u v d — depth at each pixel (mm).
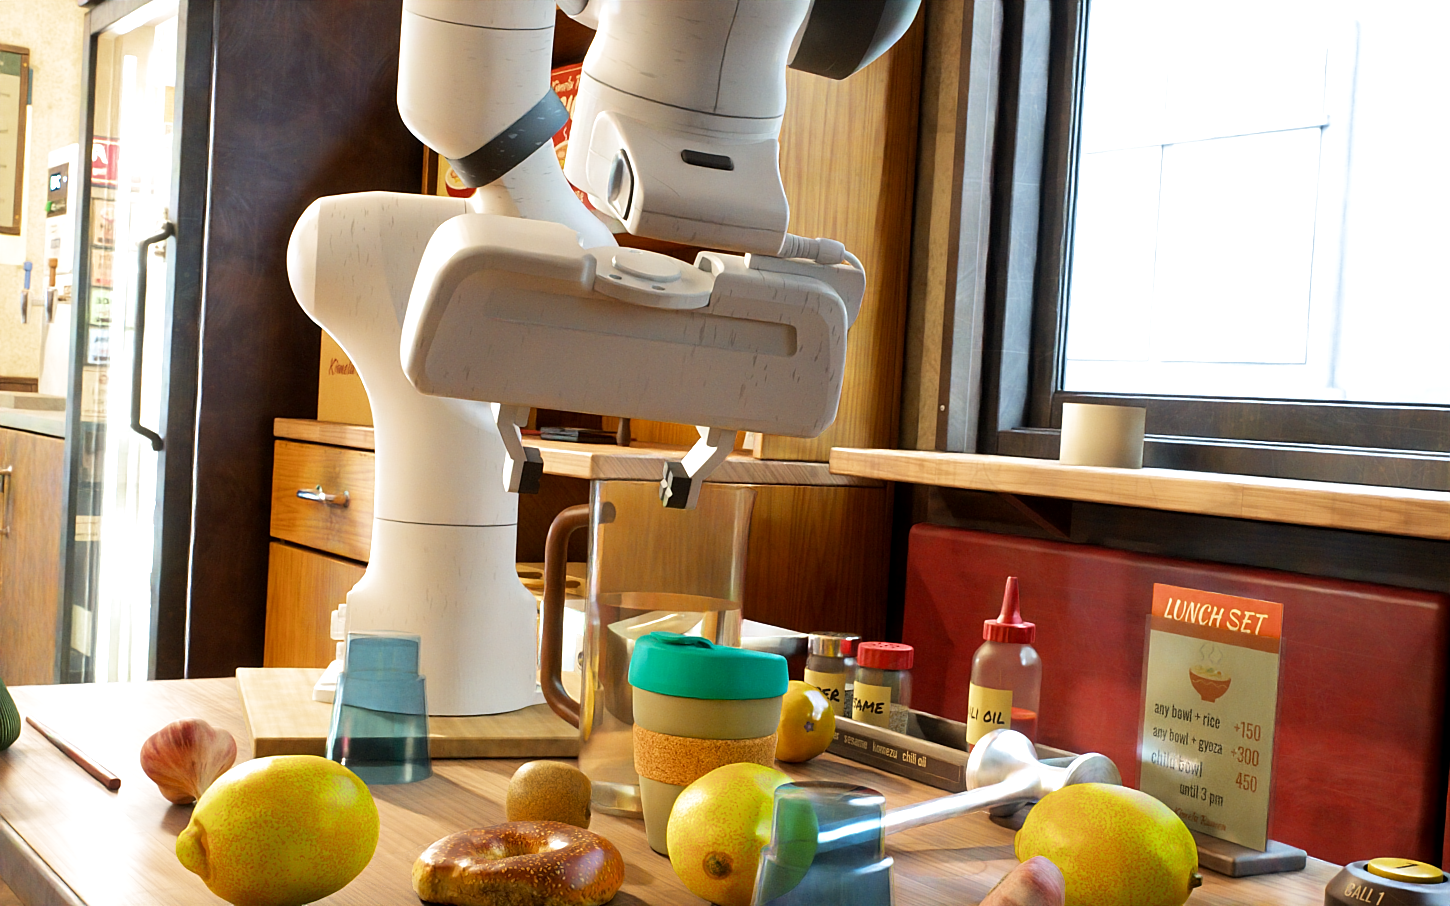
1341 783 1465
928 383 2004
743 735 957
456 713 1269
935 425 1991
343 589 2339
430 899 852
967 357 1933
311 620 2432
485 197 1263
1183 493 1470
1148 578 1646
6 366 5131
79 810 997
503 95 1223
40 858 896
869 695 1293
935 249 2000
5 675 3421
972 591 1847
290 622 2499
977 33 1911
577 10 751
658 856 973
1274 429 1684
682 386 770
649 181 663
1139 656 1653
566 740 1220
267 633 2576
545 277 723
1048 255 1942
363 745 1176
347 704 1290
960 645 1860
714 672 947
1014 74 1930
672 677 951
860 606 2015
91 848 920
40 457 3234
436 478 1274
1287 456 1616
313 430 2440
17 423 3397
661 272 754
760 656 959
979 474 1679
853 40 790
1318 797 1483
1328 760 1476
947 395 1924
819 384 786
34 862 890
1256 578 1545
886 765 1241
